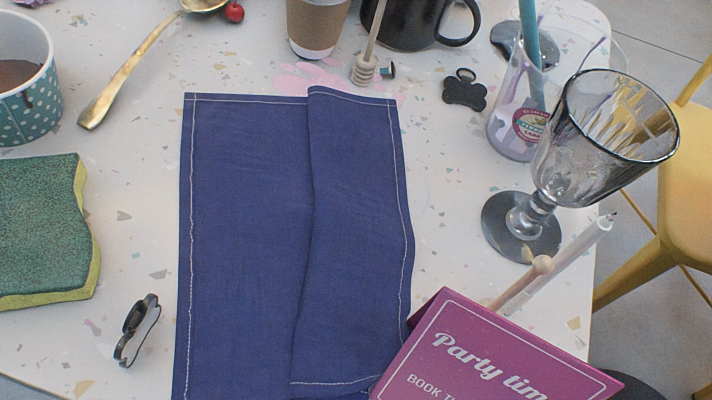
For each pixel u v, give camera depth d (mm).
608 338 1275
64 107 443
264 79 500
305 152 460
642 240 1452
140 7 520
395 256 412
